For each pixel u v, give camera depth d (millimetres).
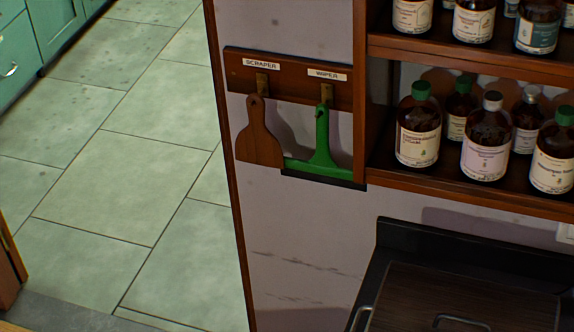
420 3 1107
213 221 2961
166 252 2856
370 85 1227
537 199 1223
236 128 1633
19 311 2676
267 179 1702
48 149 3336
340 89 1443
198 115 3451
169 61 3784
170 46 3884
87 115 3500
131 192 3105
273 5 1397
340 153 1577
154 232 2933
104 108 3531
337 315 1939
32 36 3570
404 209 1618
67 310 2671
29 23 3528
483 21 1090
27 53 3560
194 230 2931
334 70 1419
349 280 1832
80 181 3172
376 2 1158
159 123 3425
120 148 3314
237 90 1533
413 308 1306
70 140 3373
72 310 2670
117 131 3402
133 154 3280
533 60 1063
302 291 1924
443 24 1174
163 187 3117
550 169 1207
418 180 1282
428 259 1650
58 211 3047
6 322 2643
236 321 2604
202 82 3636
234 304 2659
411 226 1623
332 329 1987
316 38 1412
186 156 3250
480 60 1092
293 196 1709
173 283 2743
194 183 3125
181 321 2616
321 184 1654
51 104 3581
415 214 1616
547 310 1283
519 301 1301
